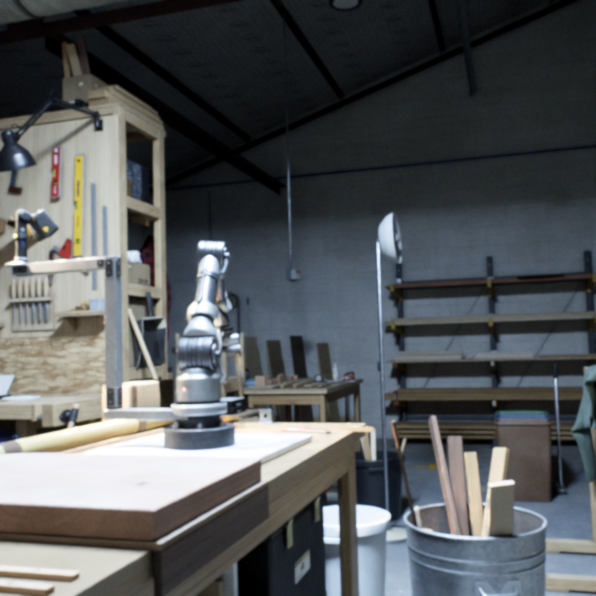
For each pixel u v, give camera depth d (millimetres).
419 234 8209
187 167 9135
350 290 8421
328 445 1693
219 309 2088
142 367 4157
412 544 2206
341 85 8280
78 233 4000
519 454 4862
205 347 1608
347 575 2007
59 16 5418
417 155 8259
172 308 9105
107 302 1683
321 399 5402
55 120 4152
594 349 7513
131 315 4080
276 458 1518
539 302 7784
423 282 7665
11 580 754
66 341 4037
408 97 8323
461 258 8055
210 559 984
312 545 1888
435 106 8224
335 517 2868
